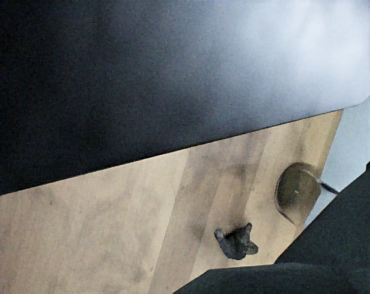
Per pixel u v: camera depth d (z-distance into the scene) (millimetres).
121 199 379
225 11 294
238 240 461
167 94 286
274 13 318
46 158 253
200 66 295
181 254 437
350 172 626
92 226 370
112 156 276
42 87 240
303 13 334
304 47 345
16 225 333
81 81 252
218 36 296
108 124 269
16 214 330
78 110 255
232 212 461
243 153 446
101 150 271
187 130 304
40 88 240
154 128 288
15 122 237
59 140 254
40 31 231
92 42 249
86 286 384
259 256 507
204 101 305
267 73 331
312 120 492
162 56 277
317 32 349
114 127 272
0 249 331
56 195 344
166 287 438
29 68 234
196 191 425
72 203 354
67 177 264
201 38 289
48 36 234
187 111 299
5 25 221
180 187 412
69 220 357
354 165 624
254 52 318
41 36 232
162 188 401
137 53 266
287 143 479
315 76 362
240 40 308
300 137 489
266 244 508
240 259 468
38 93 240
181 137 303
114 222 382
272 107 344
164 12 269
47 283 361
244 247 462
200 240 446
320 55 358
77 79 250
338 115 516
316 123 497
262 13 312
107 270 392
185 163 407
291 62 342
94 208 367
